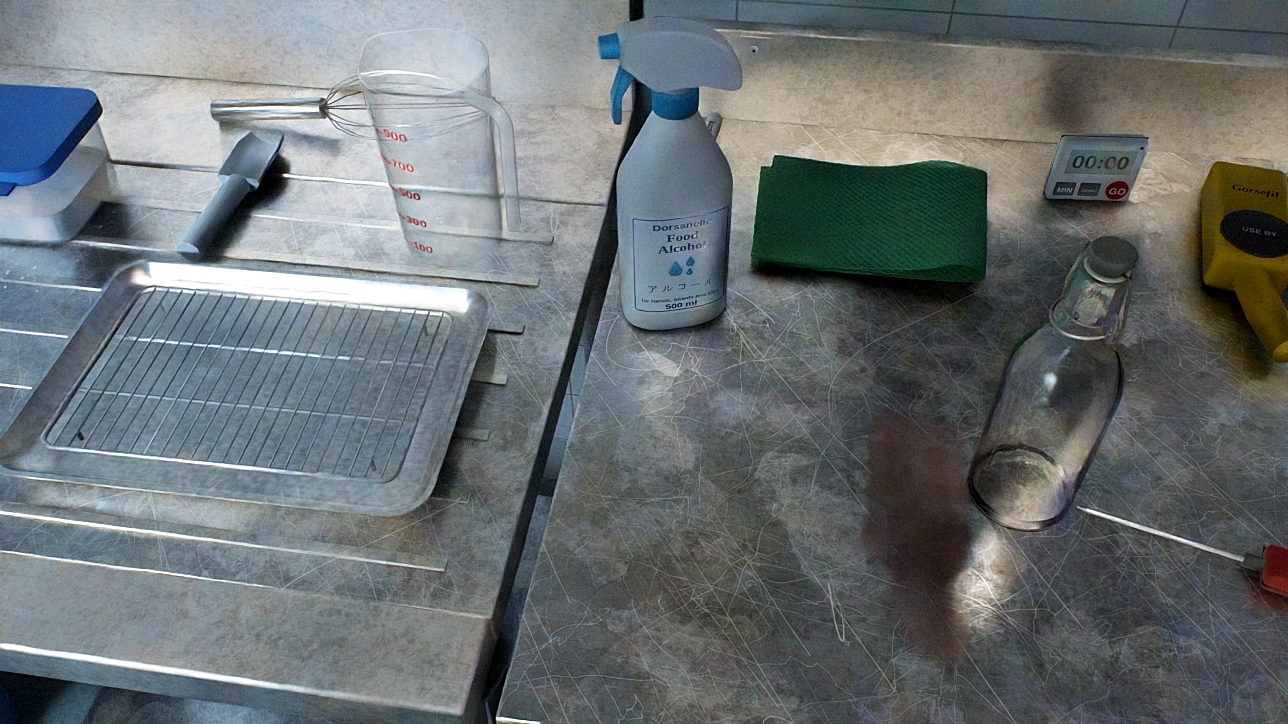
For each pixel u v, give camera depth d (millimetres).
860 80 1042
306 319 907
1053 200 999
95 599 725
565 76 1091
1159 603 709
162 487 765
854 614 708
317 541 756
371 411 835
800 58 1035
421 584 733
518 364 873
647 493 778
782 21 1034
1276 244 884
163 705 1396
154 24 1124
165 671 690
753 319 898
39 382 837
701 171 784
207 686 695
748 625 703
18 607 722
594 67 1078
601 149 1066
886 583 723
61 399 847
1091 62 992
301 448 811
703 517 762
